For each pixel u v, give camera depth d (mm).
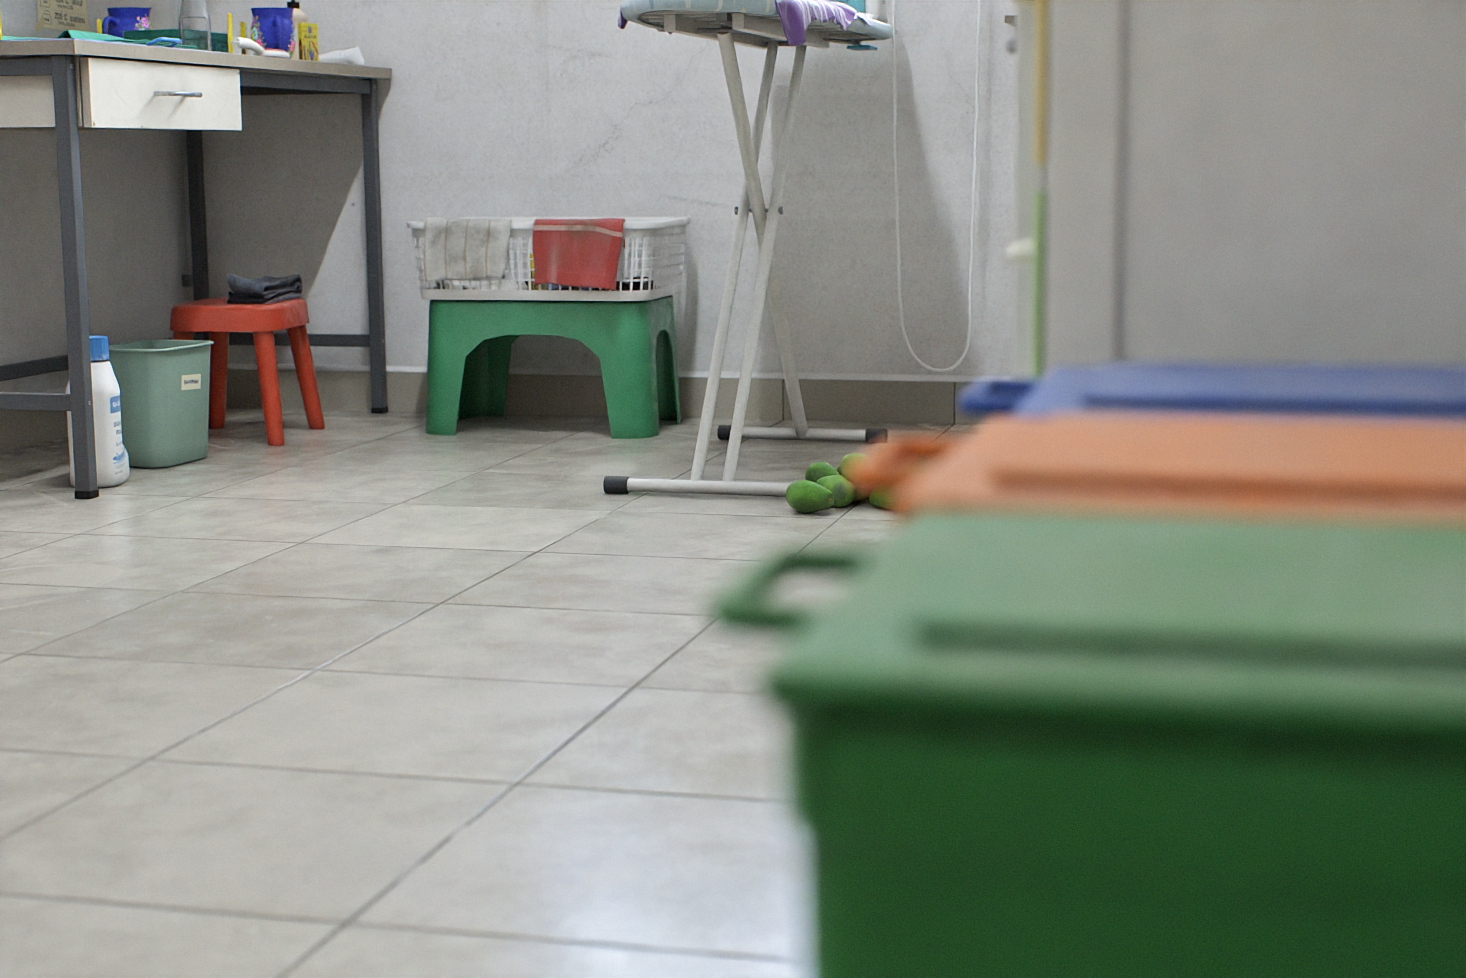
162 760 2225
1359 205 1295
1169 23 1309
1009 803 533
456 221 4699
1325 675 529
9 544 3481
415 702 2451
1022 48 1793
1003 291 4864
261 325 4624
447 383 4786
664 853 1915
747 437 4668
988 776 533
